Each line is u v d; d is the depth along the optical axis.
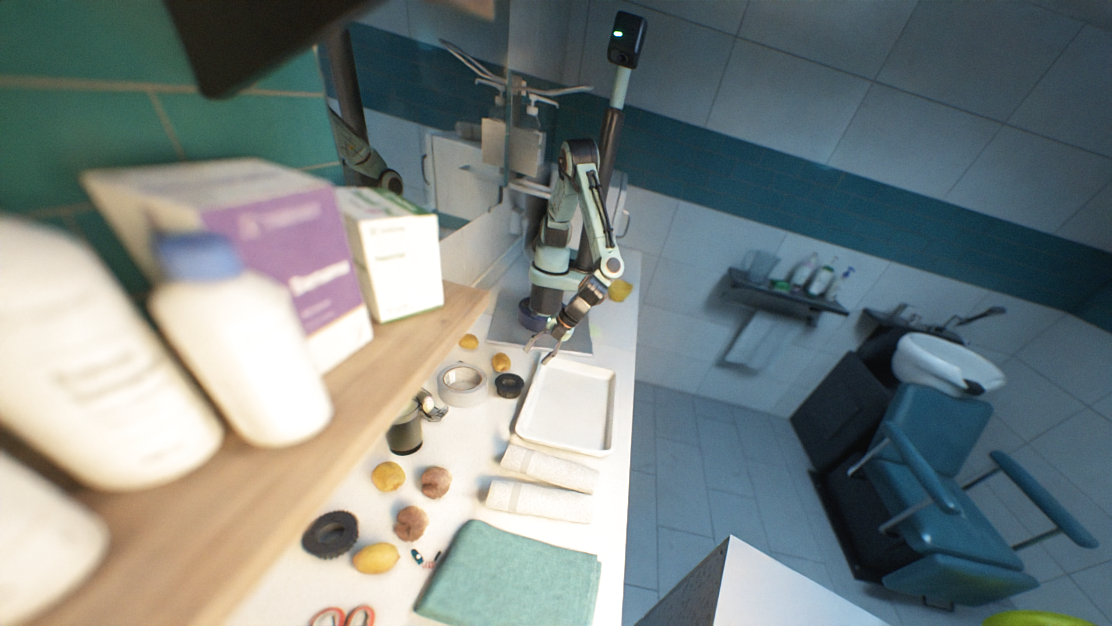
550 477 0.655
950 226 1.677
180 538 0.213
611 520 0.658
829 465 2.163
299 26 0.277
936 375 1.634
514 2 0.878
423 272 0.416
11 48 0.217
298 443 0.276
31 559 0.166
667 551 1.583
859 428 1.970
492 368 0.905
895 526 1.635
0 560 0.157
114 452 0.205
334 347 0.339
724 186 1.678
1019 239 1.679
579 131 1.603
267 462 0.259
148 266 0.237
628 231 1.862
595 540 0.621
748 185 1.665
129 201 0.207
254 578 0.218
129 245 0.228
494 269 1.215
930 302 1.921
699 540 1.662
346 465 0.283
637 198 1.755
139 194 0.203
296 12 0.272
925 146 1.496
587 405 0.877
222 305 0.198
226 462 0.253
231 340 0.206
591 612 0.519
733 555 0.710
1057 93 1.349
